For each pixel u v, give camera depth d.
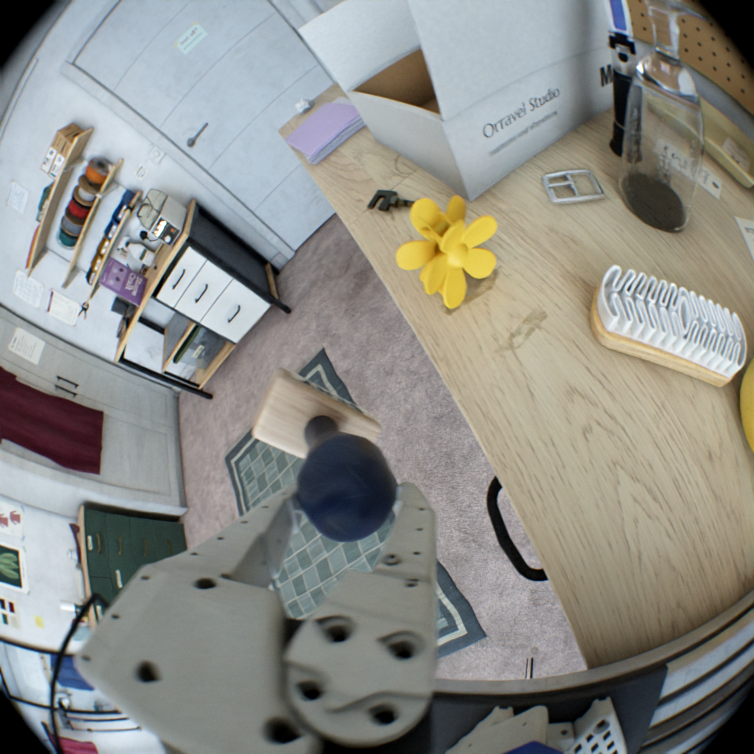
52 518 1.014
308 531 1.244
